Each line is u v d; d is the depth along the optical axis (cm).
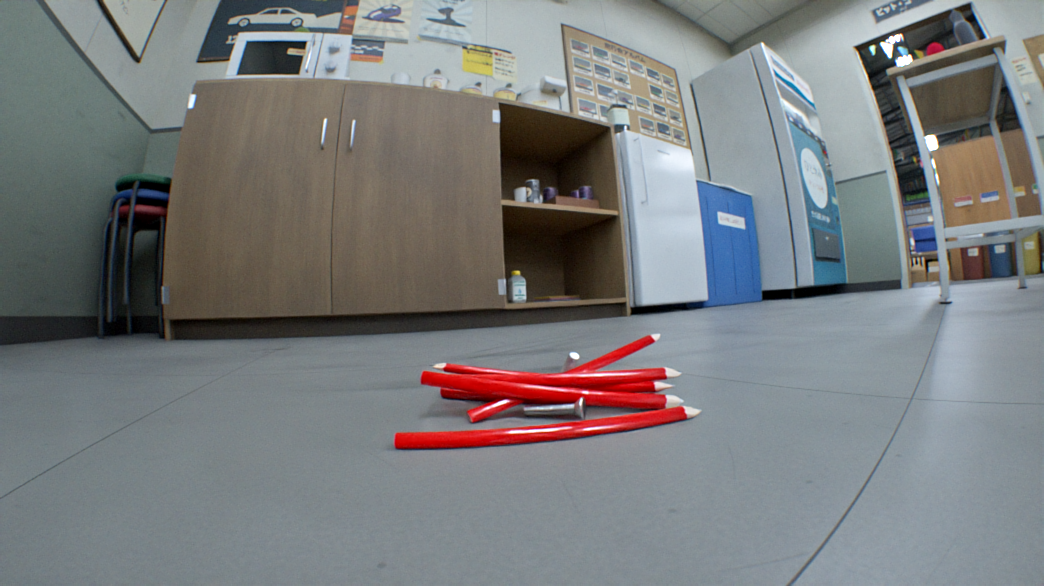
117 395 19.2
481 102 122.6
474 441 17.8
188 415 18.5
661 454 15.3
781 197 201.6
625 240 149.0
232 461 13.2
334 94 99.4
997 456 5.7
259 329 90.3
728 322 82.0
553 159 188.5
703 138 259.6
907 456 9.0
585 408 22.3
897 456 9.3
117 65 64.6
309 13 135.0
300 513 10.1
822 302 130.1
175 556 5.7
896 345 28.0
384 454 16.6
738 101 221.6
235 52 89.4
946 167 240.3
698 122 259.1
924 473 7.5
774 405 19.4
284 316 90.7
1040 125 69.5
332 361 49.0
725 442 15.5
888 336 33.7
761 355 36.1
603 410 23.4
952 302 56.8
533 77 192.1
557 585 7.5
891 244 194.0
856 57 192.2
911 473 7.9
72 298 59.5
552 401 22.9
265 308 88.2
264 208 89.2
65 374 21.2
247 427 18.3
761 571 6.5
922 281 364.6
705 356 39.9
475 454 16.9
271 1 125.0
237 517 8.9
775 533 7.9
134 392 21.2
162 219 82.0
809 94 228.8
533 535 9.9
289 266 92.2
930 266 358.6
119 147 79.7
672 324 90.6
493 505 11.9
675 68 254.6
